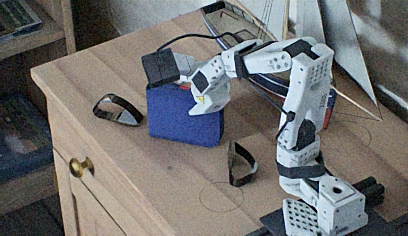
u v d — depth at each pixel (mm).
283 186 1425
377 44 1670
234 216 1476
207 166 1560
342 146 1589
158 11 2324
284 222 1413
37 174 2568
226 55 1381
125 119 1637
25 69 2734
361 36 1700
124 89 1710
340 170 1547
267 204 1494
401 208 1483
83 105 1679
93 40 2748
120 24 2536
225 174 1545
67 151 1797
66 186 1873
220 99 1468
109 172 1646
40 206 2611
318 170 1371
